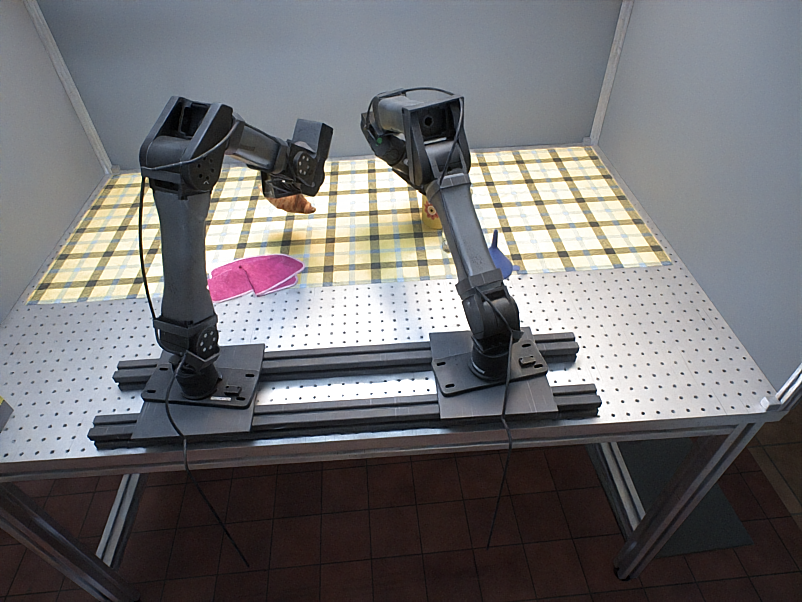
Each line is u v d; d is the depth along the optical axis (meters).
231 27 1.278
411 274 1.134
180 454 0.846
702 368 0.919
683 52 1.078
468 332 0.940
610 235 1.208
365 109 1.439
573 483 1.653
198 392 0.834
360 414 0.828
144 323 1.055
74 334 1.040
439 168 0.811
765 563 1.460
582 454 1.725
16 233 1.130
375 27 1.295
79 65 1.321
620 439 0.906
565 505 1.602
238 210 1.345
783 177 0.832
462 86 1.409
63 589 1.481
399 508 1.615
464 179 0.807
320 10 1.263
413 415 0.825
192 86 1.372
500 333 0.833
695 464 1.045
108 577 1.305
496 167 1.454
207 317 0.792
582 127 1.509
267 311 1.067
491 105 1.450
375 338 1.001
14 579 1.506
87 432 0.871
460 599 1.423
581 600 1.410
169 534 1.584
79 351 1.006
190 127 0.729
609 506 1.595
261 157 0.815
